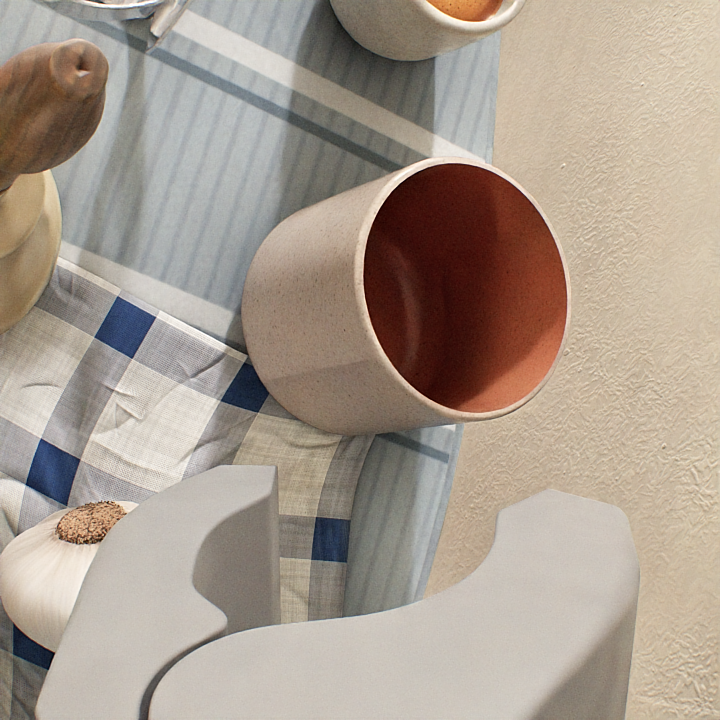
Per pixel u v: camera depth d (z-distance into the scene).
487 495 0.641
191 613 0.205
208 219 0.465
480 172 0.427
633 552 0.237
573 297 0.643
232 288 0.468
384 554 0.489
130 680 0.188
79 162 0.445
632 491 0.553
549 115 0.728
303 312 0.420
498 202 0.442
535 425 0.630
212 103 0.469
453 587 0.213
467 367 0.474
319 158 0.487
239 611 0.250
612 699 0.215
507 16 0.459
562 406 0.617
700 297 0.563
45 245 0.424
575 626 0.202
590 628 0.202
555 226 0.681
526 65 0.772
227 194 0.469
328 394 0.430
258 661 0.193
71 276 0.439
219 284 0.466
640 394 0.573
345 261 0.401
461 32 0.451
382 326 0.493
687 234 0.586
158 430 0.451
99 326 0.443
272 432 0.470
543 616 0.205
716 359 0.539
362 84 0.498
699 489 0.519
